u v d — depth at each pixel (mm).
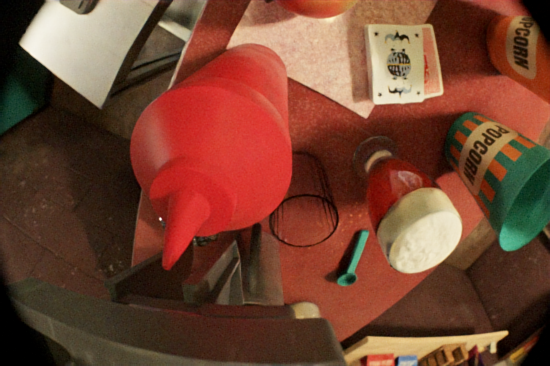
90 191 885
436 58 247
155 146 100
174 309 63
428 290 1472
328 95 283
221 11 232
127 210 931
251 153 105
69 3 226
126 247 805
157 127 100
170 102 99
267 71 164
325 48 255
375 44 236
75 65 294
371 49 239
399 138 315
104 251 739
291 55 259
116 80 328
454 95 281
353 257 410
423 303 1335
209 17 235
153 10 272
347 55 259
